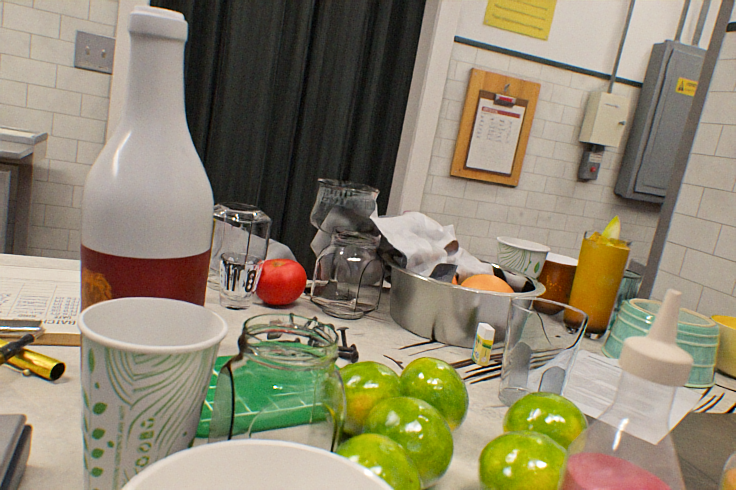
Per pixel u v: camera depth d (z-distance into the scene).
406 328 0.766
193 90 2.361
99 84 2.023
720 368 0.835
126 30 1.999
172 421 0.339
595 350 0.835
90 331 0.321
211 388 0.514
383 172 2.685
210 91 2.369
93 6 1.966
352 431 0.464
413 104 2.449
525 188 2.644
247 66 2.380
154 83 0.378
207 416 0.468
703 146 1.521
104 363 0.321
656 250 1.618
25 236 1.982
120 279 0.381
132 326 0.382
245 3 2.314
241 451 0.335
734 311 1.396
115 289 0.383
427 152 2.441
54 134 2.015
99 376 0.325
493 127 2.498
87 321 0.349
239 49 2.343
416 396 0.484
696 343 0.754
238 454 0.334
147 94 0.378
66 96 2.001
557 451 0.404
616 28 2.601
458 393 0.490
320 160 2.560
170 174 0.380
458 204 2.557
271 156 2.511
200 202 0.396
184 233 0.388
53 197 2.058
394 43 2.562
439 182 2.505
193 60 2.347
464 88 2.442
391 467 0.346
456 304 0.723
